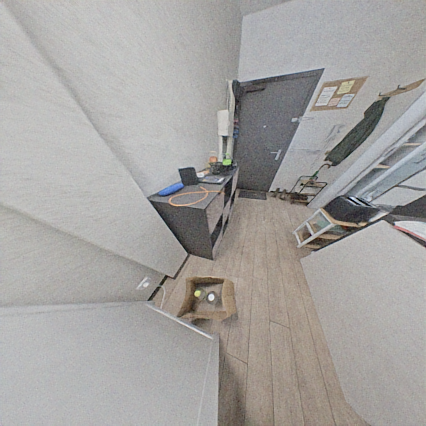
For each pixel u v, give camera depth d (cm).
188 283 66.6
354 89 116.6
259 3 95.6
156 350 31.6
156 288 82.8
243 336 64.9
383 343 42.0
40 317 27.2
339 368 53.4
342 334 55.8
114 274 49.5
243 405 48.0
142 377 22.3
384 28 91.7
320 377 53.3
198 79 70.0
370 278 50.7
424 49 87.4
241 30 110.3
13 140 18.8
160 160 57.8
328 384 51.7
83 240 36.4
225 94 115.3
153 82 44.9
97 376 19.4
